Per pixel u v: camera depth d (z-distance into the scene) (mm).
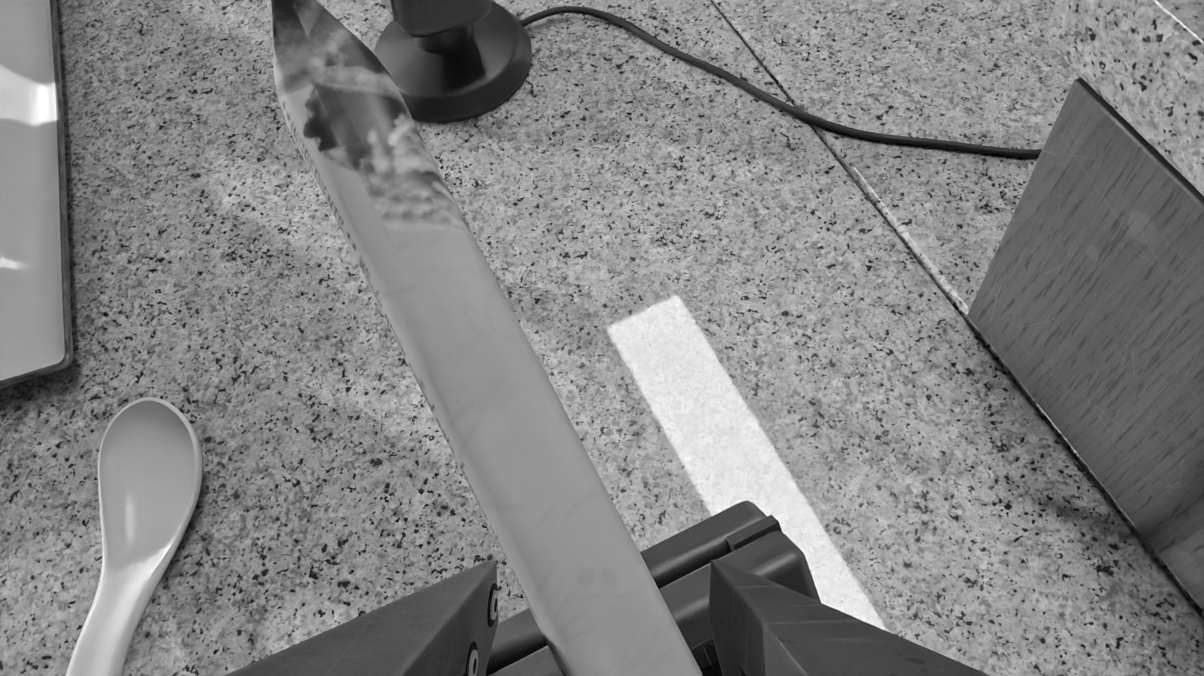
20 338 473
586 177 506
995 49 529
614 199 497
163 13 592
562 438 125
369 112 132
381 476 431
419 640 105
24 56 572
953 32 537
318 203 510
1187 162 290
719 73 531
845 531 404
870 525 404
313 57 135
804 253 473
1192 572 373
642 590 121
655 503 416
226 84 558
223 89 556
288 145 532
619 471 424
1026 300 398
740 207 489
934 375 436
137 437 431
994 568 392
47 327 472
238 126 541
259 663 96
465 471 125
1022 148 495
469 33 530
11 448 451
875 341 446
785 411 432
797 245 475
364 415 447
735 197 492
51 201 508
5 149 536
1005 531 399
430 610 116
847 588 392
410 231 129
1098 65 307
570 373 450
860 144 503
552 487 123
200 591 411
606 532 122
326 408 450
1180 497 360
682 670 120
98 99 560
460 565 408
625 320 461
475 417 124
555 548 121
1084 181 336
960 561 394
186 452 430
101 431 452
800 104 520
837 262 469
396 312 127
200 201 517
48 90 549
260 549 418
